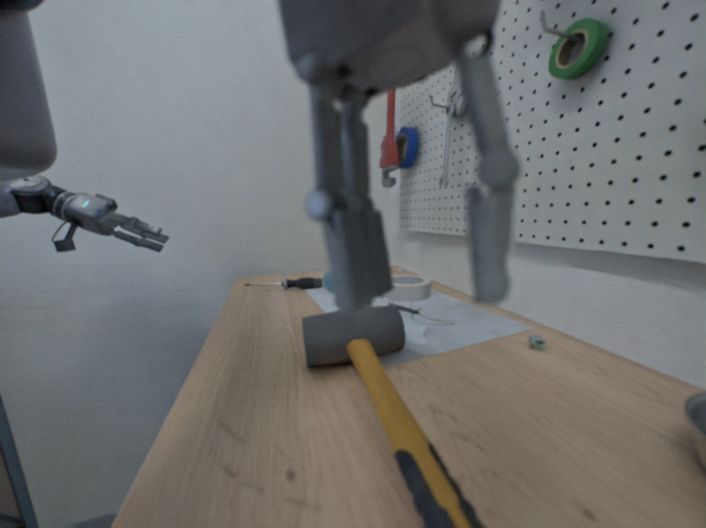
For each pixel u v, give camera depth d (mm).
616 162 355
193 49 808
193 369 373
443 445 244
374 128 998
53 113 746
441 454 235
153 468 229
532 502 196
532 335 450
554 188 432
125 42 762
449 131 606
